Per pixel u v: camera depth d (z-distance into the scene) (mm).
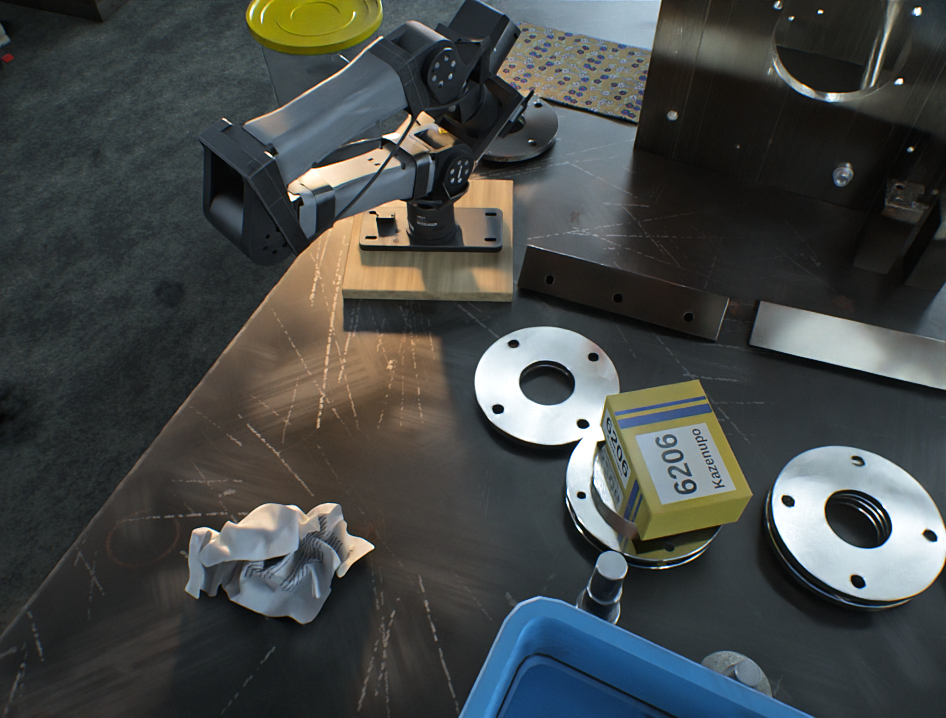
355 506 831
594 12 1430
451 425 892
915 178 1037
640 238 1075
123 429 1620
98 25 2558
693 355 953
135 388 1683
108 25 2558
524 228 1087
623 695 616
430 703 712
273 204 766
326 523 791
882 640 746
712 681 543
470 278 1006
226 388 923
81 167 2126
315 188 831
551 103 1262
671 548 796
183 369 1713
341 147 901
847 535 811
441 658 736
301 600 767
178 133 2215
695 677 544
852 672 728
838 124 1029
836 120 1026
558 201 1121
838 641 745
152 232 1973
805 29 1324
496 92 1001
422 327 979
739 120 1084
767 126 1073
